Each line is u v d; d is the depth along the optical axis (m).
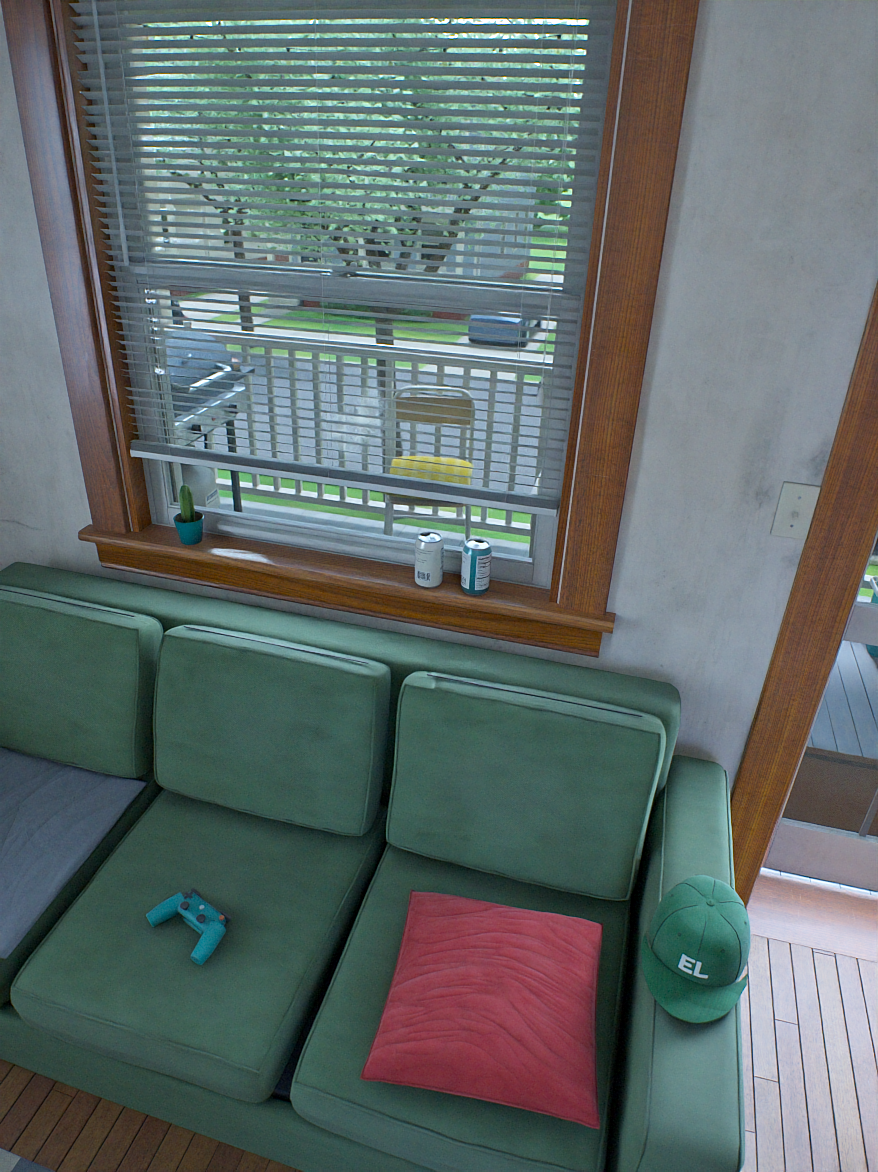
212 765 1.748
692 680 1.775
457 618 1.851
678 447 1.541
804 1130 1.633
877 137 1.221
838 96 1.210
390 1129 1.249
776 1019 1.856
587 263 1.484
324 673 1.646
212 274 1.704
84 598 1.923
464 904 1.484
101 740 1.819
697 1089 1.129
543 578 1.830
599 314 1.449
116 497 1.960
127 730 1.798
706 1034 1.204
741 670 1.729
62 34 1.488
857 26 1.162
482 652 1.773
